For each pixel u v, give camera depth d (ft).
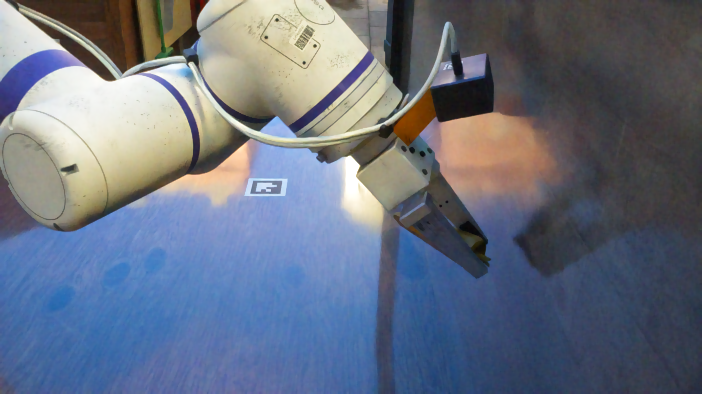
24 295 3.428
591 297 1.321
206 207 4.376
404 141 1.826
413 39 4.808
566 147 1.484
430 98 1.738
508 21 2.028
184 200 4.461
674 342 0.991
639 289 1.110
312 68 1.658
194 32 18.390
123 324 3.228
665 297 1.021
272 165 5.031
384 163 1.794
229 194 4.560
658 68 1.056
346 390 2.850
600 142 1.288
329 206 4.430
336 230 4.133
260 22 1.619
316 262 3.786
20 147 1.514
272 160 5.119
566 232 1.474
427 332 3.227
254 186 4.684
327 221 4.238
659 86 1.052
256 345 3.108
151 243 3.936
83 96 1.592
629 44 1.165
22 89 1.615
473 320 2.483
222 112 1.651
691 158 0.952
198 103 1.787
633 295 1.132
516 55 1.927
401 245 3.983
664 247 1.027
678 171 0.988
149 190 1.717
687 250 0.958
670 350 1.003
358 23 23.554
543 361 1.624
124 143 1.569
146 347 3.076
